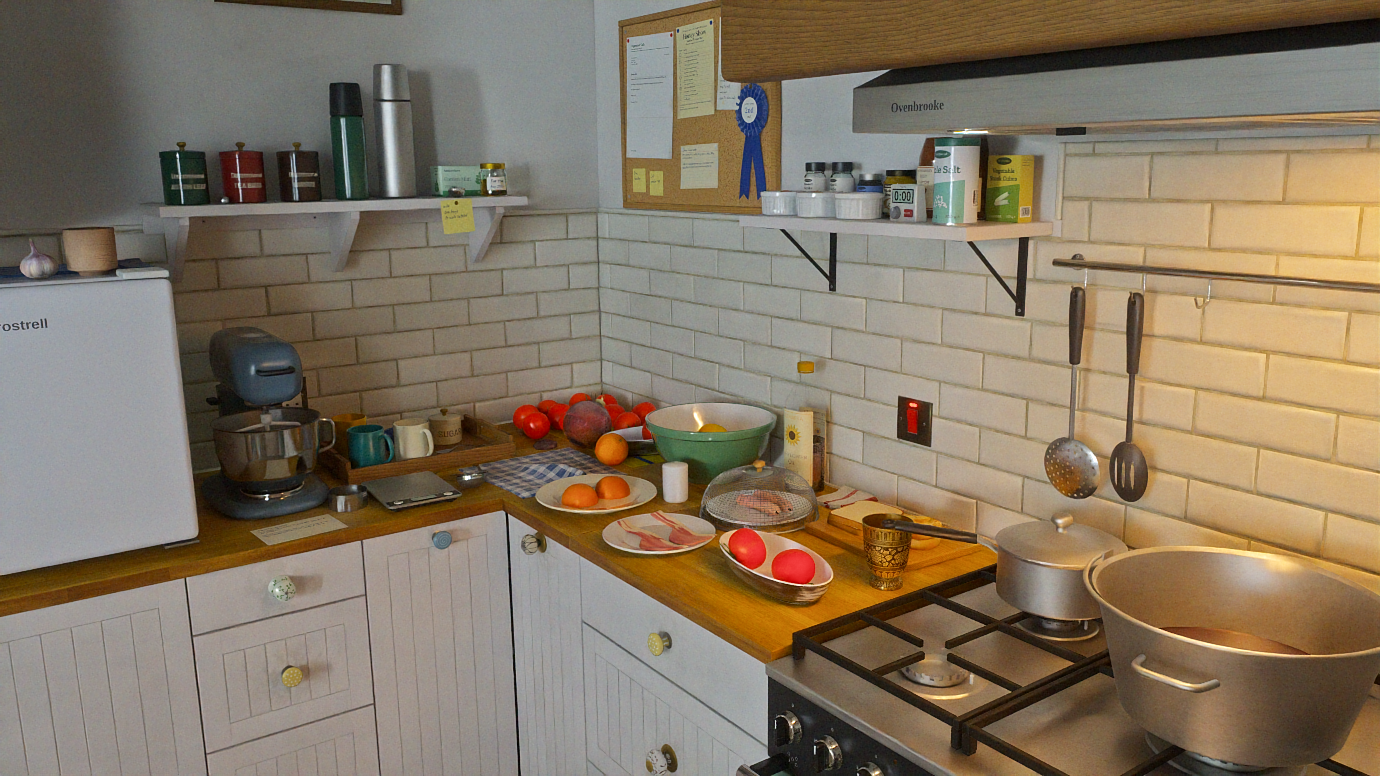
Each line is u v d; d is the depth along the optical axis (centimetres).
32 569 184.9
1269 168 145.1
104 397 179.9
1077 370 174.5
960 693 139.9
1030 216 173.7
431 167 257.1
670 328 270.7
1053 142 173.3
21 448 174.0
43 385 174.4
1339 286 135.8
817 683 143.6
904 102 134.9
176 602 189.1
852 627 160.3
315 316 252.6
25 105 213.4
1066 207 171.8
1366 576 141.6
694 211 254.1
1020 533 159.4
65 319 174.7
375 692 214.1
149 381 183.5
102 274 186.6
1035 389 181.2
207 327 239.0
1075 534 157.5
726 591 172.3
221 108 234.4
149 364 183.1
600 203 292.9
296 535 200.3
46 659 178.4
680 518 202.9
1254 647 132.2
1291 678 109.2
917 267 200.2
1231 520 155.8
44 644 177.9
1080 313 165.3
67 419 177.2
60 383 175.8
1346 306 139.5
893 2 122.5
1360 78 92.2
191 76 229.9
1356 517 142.1
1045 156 174.9
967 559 185.0
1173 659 114.6
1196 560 138.3
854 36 128.2
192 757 195.0
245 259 241.6
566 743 215.7
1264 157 145.5
